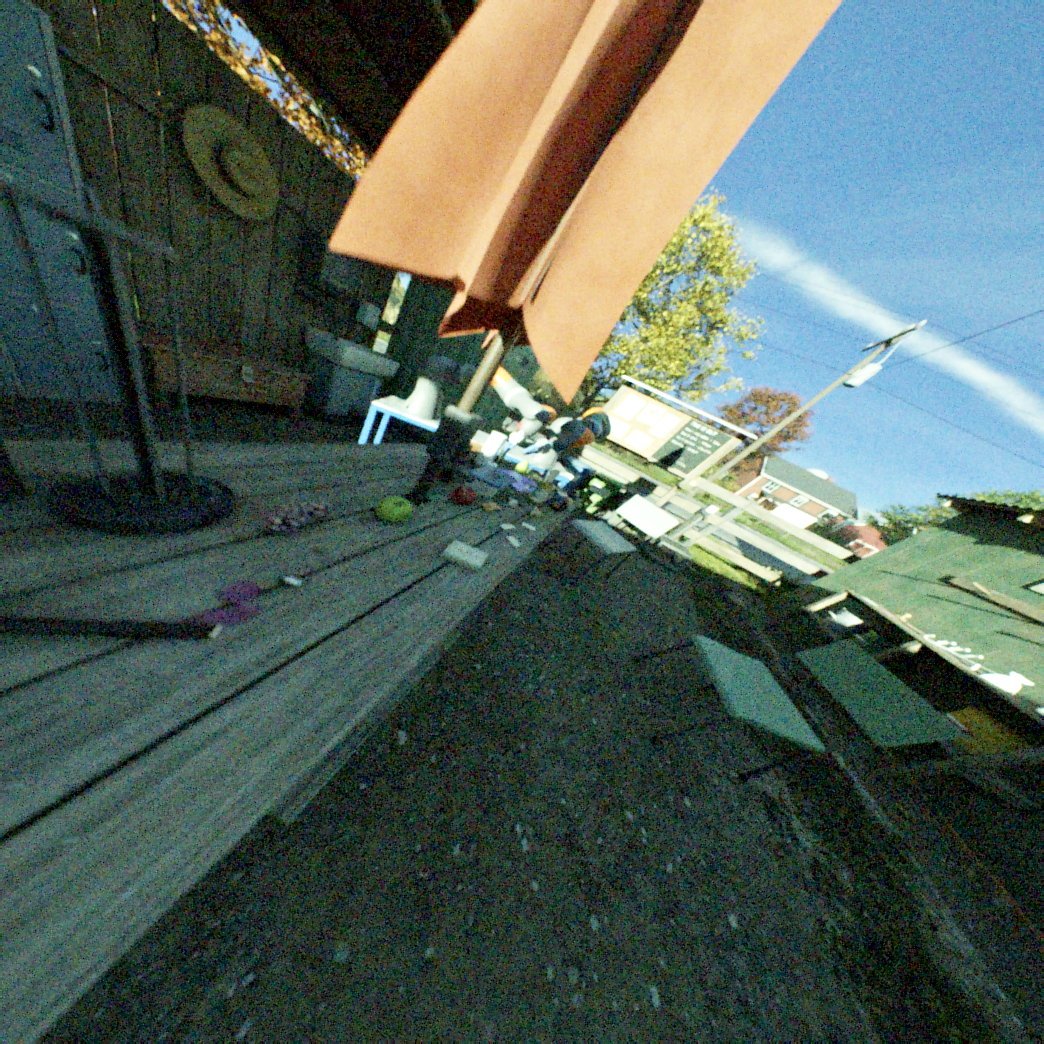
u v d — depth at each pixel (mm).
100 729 227
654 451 3239
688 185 340
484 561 651
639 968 634
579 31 305
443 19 1047
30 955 154
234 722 262
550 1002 551
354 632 381
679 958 673
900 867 1132
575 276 403
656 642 1766
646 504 2050
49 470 394
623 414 3200
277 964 474
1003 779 1385
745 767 1234
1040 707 1504
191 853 198
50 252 1087
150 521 363
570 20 298
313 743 272
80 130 1139
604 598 1955
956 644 1931
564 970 590
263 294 1893
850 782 1432
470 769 813
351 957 506
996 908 1164
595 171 338
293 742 267
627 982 611
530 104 330
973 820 1403
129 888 180
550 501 1257
